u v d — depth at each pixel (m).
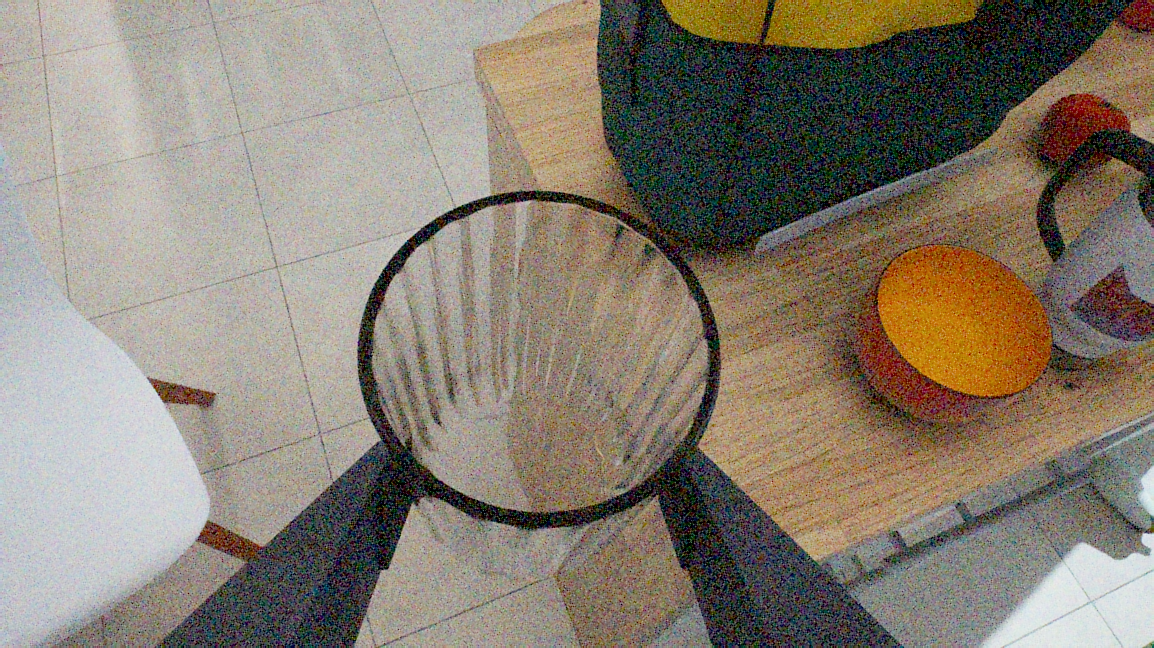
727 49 0.374
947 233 0.610
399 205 1.725
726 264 0.581
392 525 0.162
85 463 0.935
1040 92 0.701
